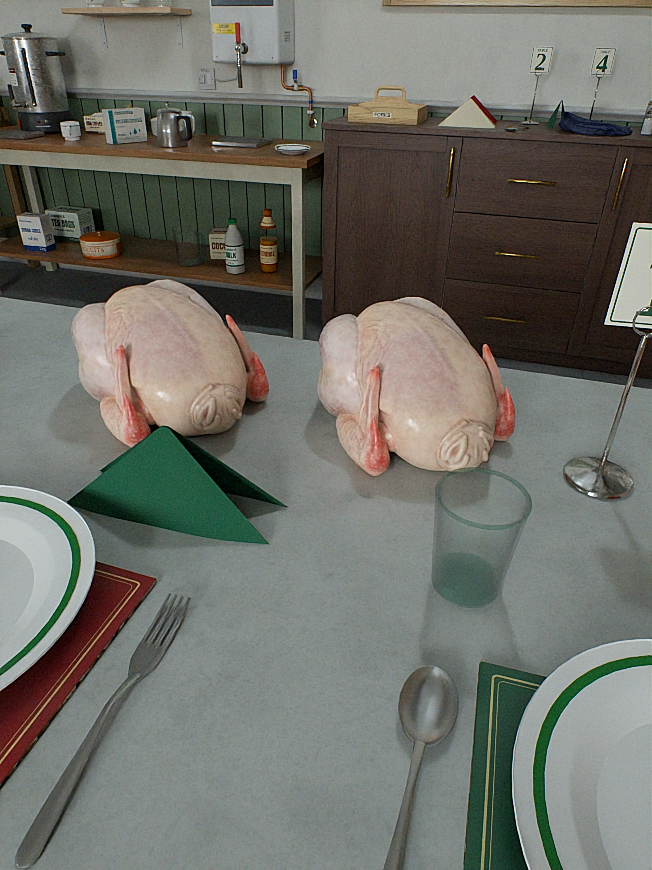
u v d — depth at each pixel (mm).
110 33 2761
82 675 418
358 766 372
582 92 2349
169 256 2929
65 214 3053
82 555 488
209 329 677
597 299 2300
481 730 388
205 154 2343
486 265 2350
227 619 467
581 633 460
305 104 2660
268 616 470
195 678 423
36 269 3484
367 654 442
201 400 638
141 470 546
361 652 443
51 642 415
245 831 340
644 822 337
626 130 2067
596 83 2321
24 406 736
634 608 482
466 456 584
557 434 699
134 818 345
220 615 470
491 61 2385
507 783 360
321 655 441
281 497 594
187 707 404
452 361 612
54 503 541
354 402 647
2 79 3034
